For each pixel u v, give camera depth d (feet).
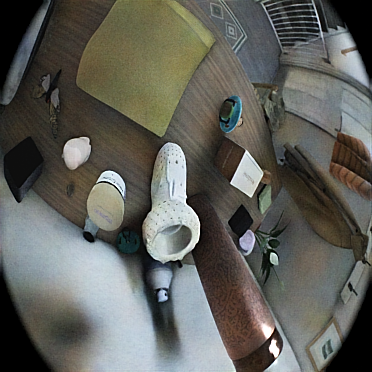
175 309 0.717
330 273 0.618
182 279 1.002
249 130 0.728
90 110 0.376
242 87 0.578
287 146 1.860
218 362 0.450
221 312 0.334
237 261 0.447
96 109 0.389
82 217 0.558
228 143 0.644
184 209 0.409
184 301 0.823
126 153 0.534
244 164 0.562
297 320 0.818
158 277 0.472
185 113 0.555
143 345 0.379
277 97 2.014
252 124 0.715
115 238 0.720
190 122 0.583
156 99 0.374
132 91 0.333
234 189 0.918
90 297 0.371
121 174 0.566
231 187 0.894
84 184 0.495
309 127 1.761
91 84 0.282
